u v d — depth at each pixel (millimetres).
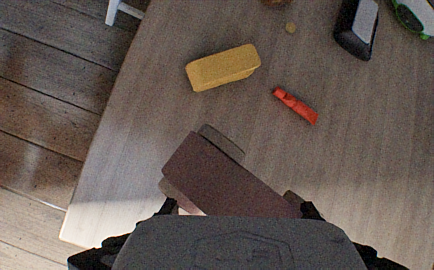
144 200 476
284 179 550
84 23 1238
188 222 158
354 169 599
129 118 488
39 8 1188
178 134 507
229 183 207
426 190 655
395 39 697
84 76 1209
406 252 613
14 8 1155
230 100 542
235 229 150
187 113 517
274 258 126
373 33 652
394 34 700
